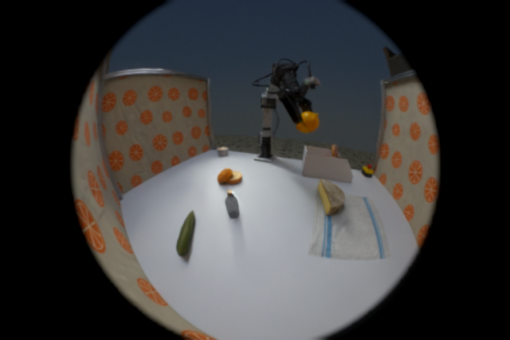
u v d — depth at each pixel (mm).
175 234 234
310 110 298
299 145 4942
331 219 285
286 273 161
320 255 185
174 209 327
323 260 171
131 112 309
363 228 210
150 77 330
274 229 283
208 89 808
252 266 183
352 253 155
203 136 937
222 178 481
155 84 388
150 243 173
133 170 392
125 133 307
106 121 159
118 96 181
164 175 562
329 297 74
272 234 268
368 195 347
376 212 242
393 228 134
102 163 154
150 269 102
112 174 238
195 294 96
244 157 837
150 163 509
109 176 217
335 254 174
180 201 372
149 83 345
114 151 253
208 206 365
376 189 369
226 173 490
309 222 293
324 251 192
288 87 269
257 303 98
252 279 153
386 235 134
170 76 461
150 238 188
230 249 224
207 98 852
